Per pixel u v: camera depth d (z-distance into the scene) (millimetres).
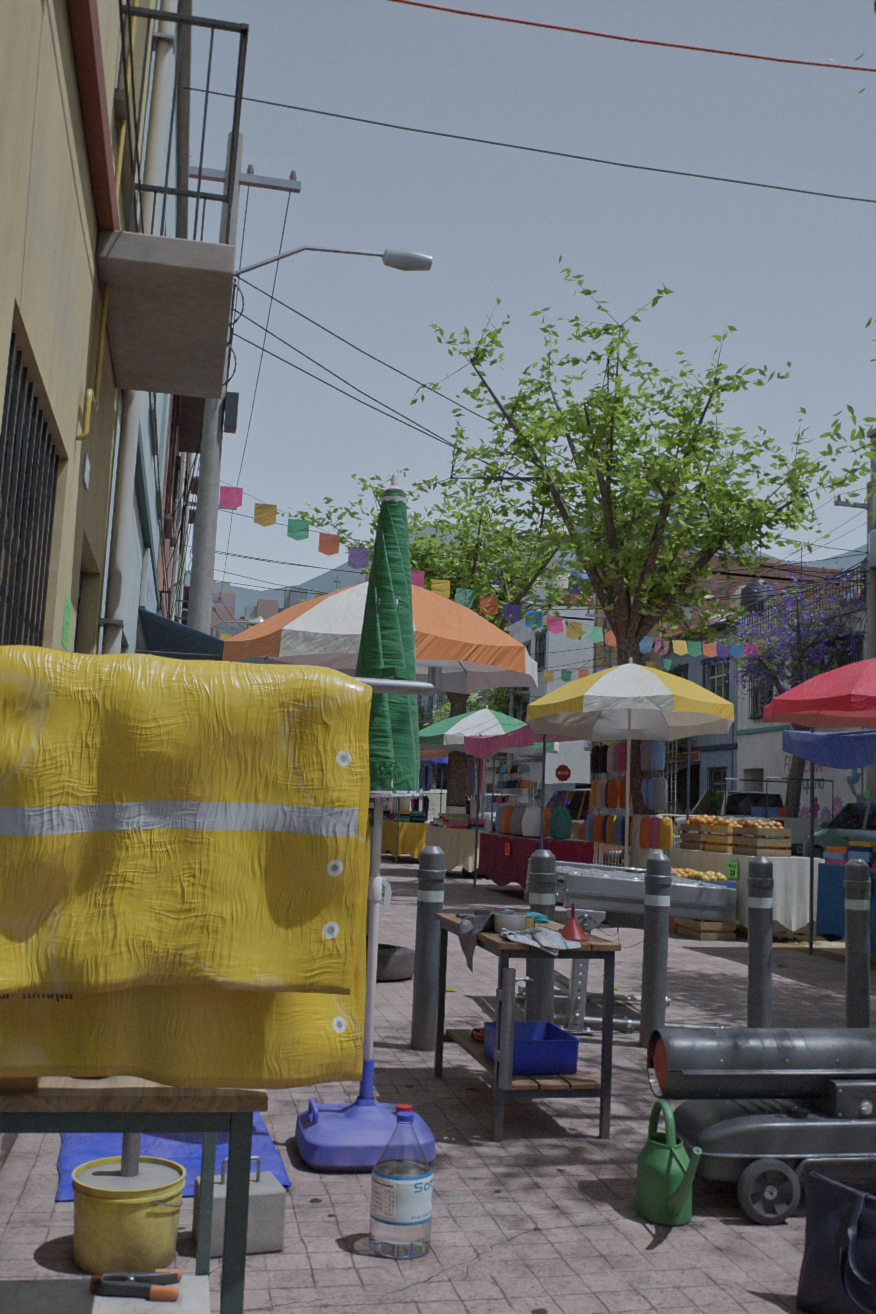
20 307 2644
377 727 3676
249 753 1220
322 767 1228
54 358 3285
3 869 1158
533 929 3963
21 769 1165
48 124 2815
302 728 1238
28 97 2505
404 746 3690
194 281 4286
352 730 1241
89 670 1205
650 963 5499
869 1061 3332
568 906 5808
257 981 1190
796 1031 3390
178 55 4299
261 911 1211
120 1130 1246
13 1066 1178
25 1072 1182
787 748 9672
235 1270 1254
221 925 1194
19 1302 1897
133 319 4654
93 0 2987
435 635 6709
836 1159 3173
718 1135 3186
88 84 3262
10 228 2434
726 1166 3171
